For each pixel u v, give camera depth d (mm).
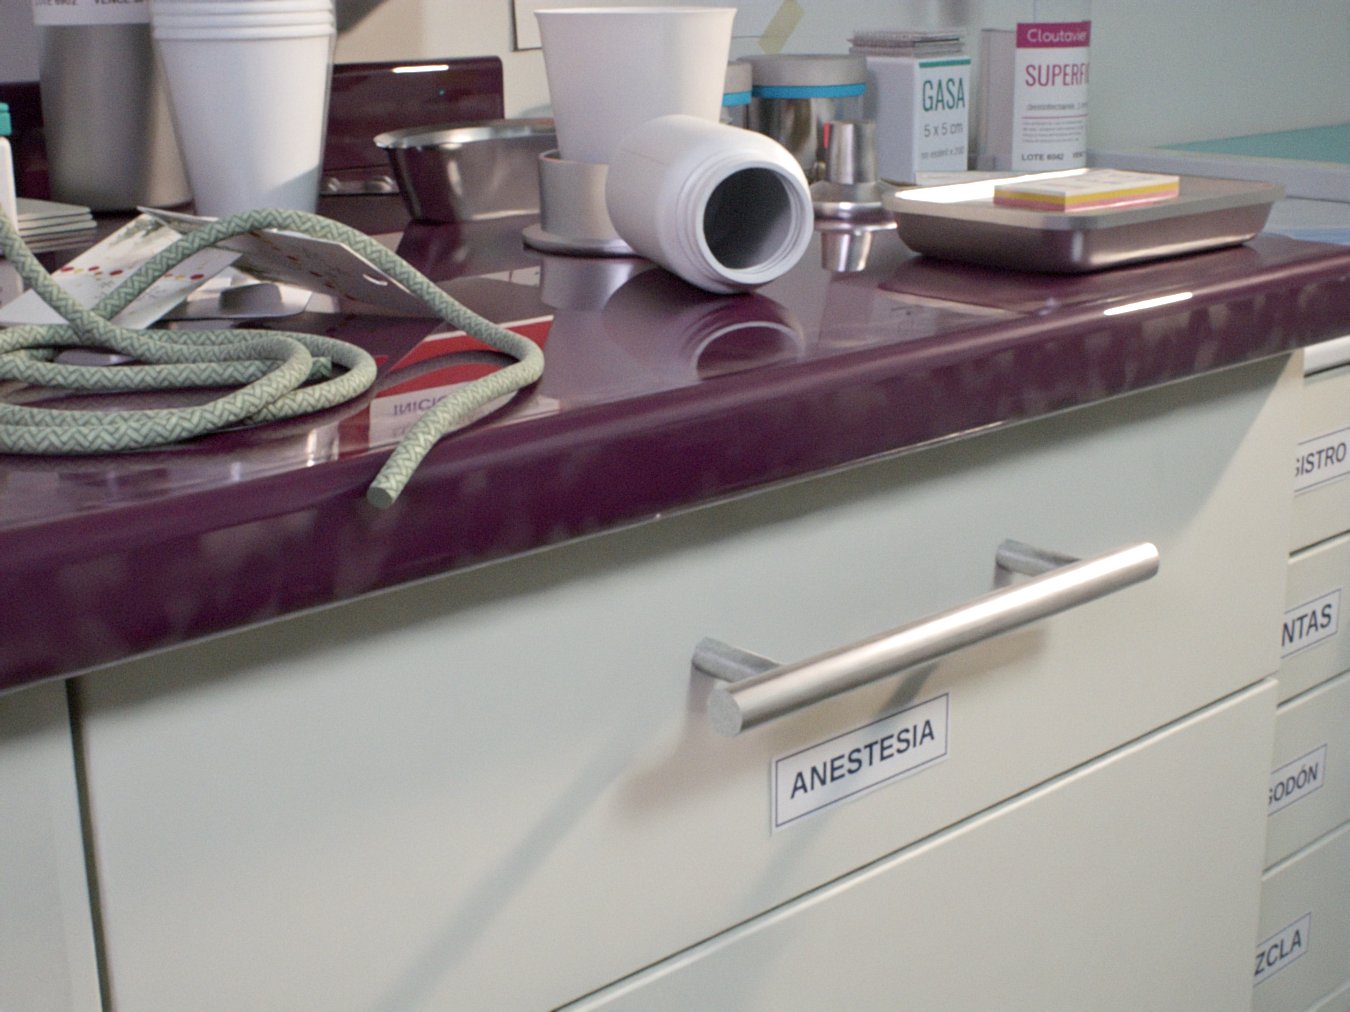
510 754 448
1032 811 602
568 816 465
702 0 1094
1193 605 643
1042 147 1173
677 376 449
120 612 344
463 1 985
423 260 630
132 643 347
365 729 418
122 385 438
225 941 404
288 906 413
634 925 488
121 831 382
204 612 356
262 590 364
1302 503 753
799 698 456
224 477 365
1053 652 592
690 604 479
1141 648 626
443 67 943
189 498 354
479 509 395
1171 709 647
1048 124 1170
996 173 985
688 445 432
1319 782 811
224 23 685
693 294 559
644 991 496
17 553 330
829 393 461
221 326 519
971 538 552
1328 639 790
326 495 370
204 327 518
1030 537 572
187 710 386
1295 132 1492
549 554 444
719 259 602
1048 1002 631
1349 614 799
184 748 388
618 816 477
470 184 716
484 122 799
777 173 539
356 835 422
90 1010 385
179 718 386
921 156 1097
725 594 487
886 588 530
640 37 617
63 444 381
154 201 764
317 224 495
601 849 475
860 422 471
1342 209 1117
